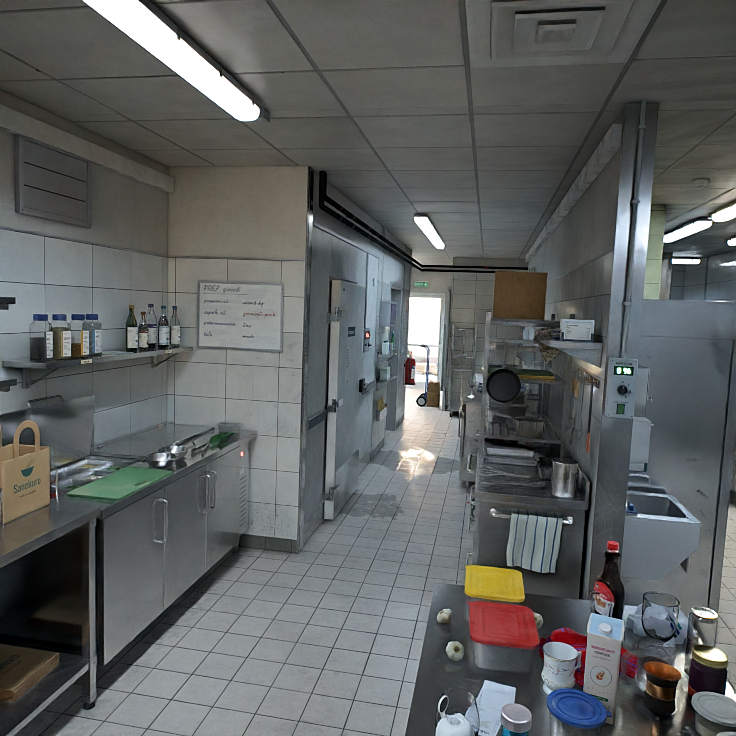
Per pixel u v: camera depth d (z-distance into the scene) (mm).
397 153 3787
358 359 5812
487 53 2265
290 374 4367
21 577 2784
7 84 2816
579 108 2836
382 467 7002
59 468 3350
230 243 4368
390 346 7688
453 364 11063
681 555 2925
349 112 3025
